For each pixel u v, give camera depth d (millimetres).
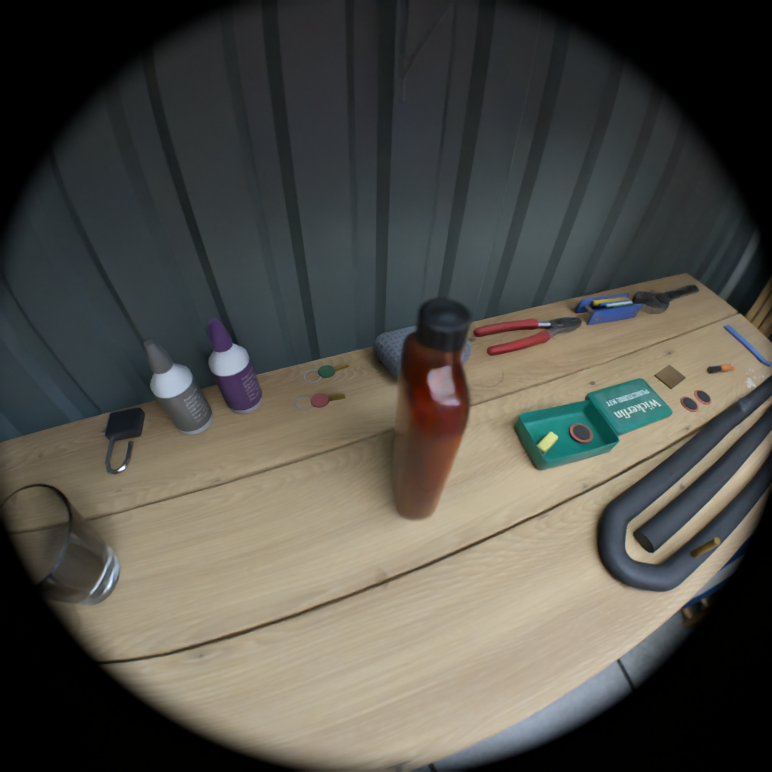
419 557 309
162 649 248
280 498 343
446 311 203
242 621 268
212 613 271
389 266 438
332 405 423
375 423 406
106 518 319
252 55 251
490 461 376
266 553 307
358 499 345
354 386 444
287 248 386
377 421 408
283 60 253
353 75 287
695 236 639
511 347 483
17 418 393
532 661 251
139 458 366
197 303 392
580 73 335
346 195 356
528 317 548
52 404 390
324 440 390
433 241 449
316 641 261
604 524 316
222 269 363
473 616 276
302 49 252
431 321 199
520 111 350
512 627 269
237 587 286
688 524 323
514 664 250
